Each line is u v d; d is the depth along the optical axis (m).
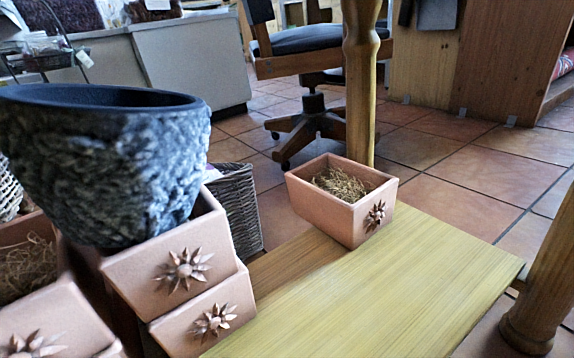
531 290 0.448
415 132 1.351
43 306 0.259
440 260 0.497
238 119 1.895
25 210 0.770
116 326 0.345
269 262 0.545
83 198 0.246
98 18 1.482
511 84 1.223
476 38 1.261
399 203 0.649
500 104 1.287
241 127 1.746
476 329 0.543
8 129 0.231
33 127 0.226
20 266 0.353
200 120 0.305
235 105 1.948
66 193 0.244
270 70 0.899
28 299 0.252
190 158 0.301
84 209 0.252
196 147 0.305
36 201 0.292
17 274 0.302
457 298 0.432
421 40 1.515
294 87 2.487
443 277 0.467
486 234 0.744
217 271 0.366
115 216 0.268
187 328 0.367
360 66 0.554
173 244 0.311
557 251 0.392
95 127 0.227
